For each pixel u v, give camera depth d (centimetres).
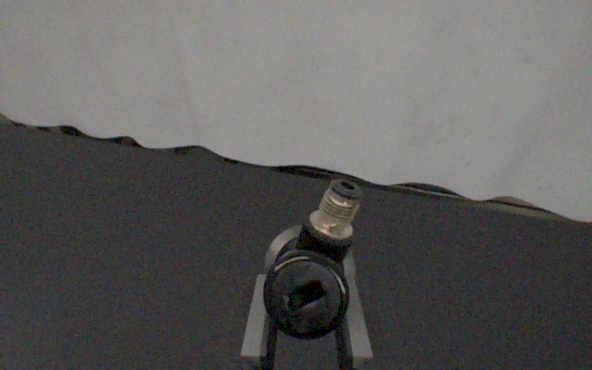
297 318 8.8
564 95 31.1
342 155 42.8
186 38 36.8
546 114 32.3
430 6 27.8
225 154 47.1
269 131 41.9
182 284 33.0
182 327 29.9
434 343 28.7
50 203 41.2
